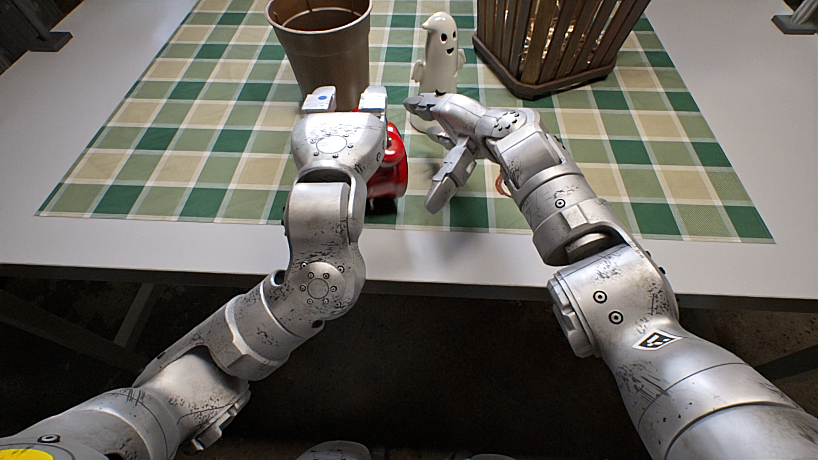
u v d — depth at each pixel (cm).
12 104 70.2
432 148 61.9
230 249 51.7
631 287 24.1
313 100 39.4
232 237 52.8
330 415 112.6
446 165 41.9
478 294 53.2
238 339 27.4
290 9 62.2
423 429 110.2
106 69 76.1
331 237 27.0
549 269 49.2
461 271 49.2
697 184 56.8
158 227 53.9
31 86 73.3
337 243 27.2
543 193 30.7
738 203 54.7
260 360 28.0
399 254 50.8
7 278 140.2
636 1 58.5
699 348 19.1
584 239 28.2
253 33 82.8
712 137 62.4
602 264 25.8
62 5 258.1
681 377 18.0
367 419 111.9
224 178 58.9
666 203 54.9
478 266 49.6
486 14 69.3
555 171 31.0
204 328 28.3
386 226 53.3
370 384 117.4
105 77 74.6
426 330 126.7
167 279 54.9
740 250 50.4
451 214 54.3
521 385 116.5
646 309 23.6
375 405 114.0
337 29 53.1
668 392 17.9
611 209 28.8
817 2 75.9
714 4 87.0
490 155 41.2
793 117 64.9
